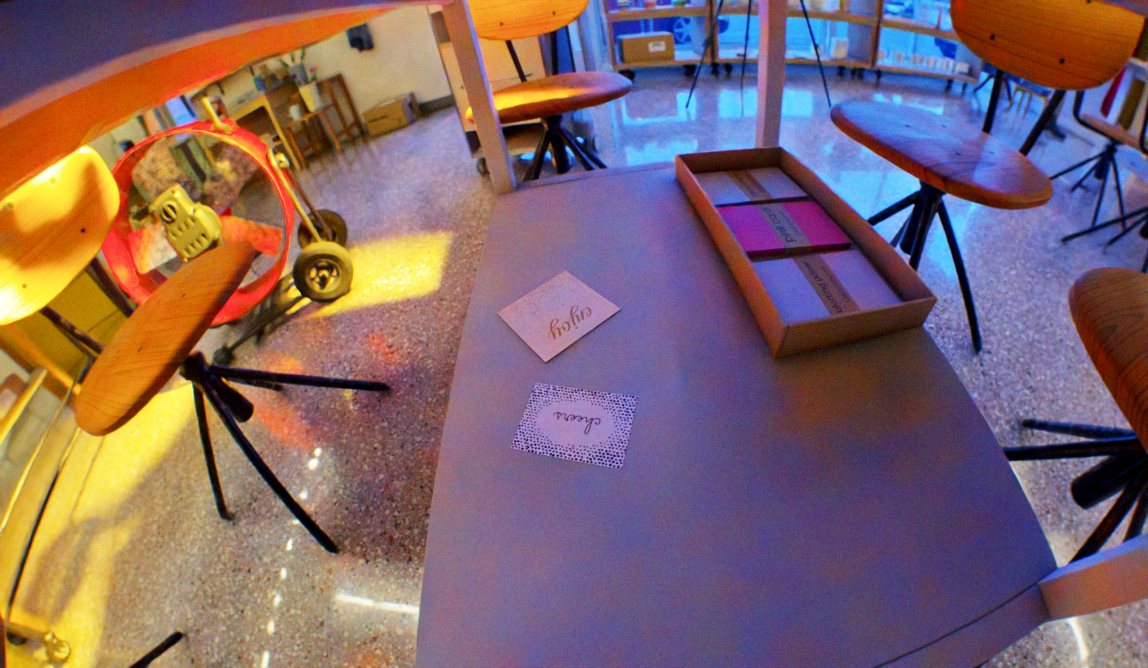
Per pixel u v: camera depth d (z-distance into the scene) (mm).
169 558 543
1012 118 1780
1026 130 1596
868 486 302
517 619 281
